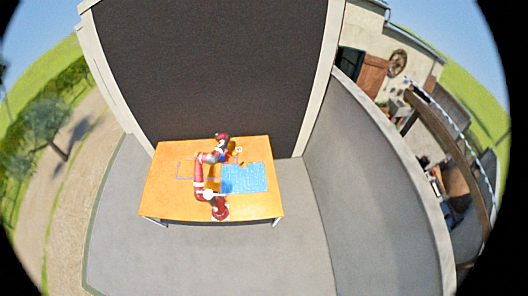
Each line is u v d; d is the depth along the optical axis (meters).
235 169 2.086
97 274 1.136
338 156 1.860
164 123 2.236
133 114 2.029
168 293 1.331
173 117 2.172
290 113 2.313
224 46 1.528
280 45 1.559
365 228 1.178
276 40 1.515
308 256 1.830
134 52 1.381
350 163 1.593
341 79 1.667
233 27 1.382
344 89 1.617
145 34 1.266
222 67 1.710
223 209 1.507
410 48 2.258
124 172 2.887
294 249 1.943
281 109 2.244
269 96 2.064
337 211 1.800
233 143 2.411
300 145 2.925
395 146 0.914
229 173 2.042
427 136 3.390
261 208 1.702
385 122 1.116
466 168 0.285
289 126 2.516
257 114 2.279
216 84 1.866
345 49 3.393
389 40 2.244
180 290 1.411
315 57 1.670
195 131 2.423
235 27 1.384
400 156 0.842
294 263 1.777
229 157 2.195
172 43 1.413
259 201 1.766
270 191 1.854
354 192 1.478
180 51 1.498
